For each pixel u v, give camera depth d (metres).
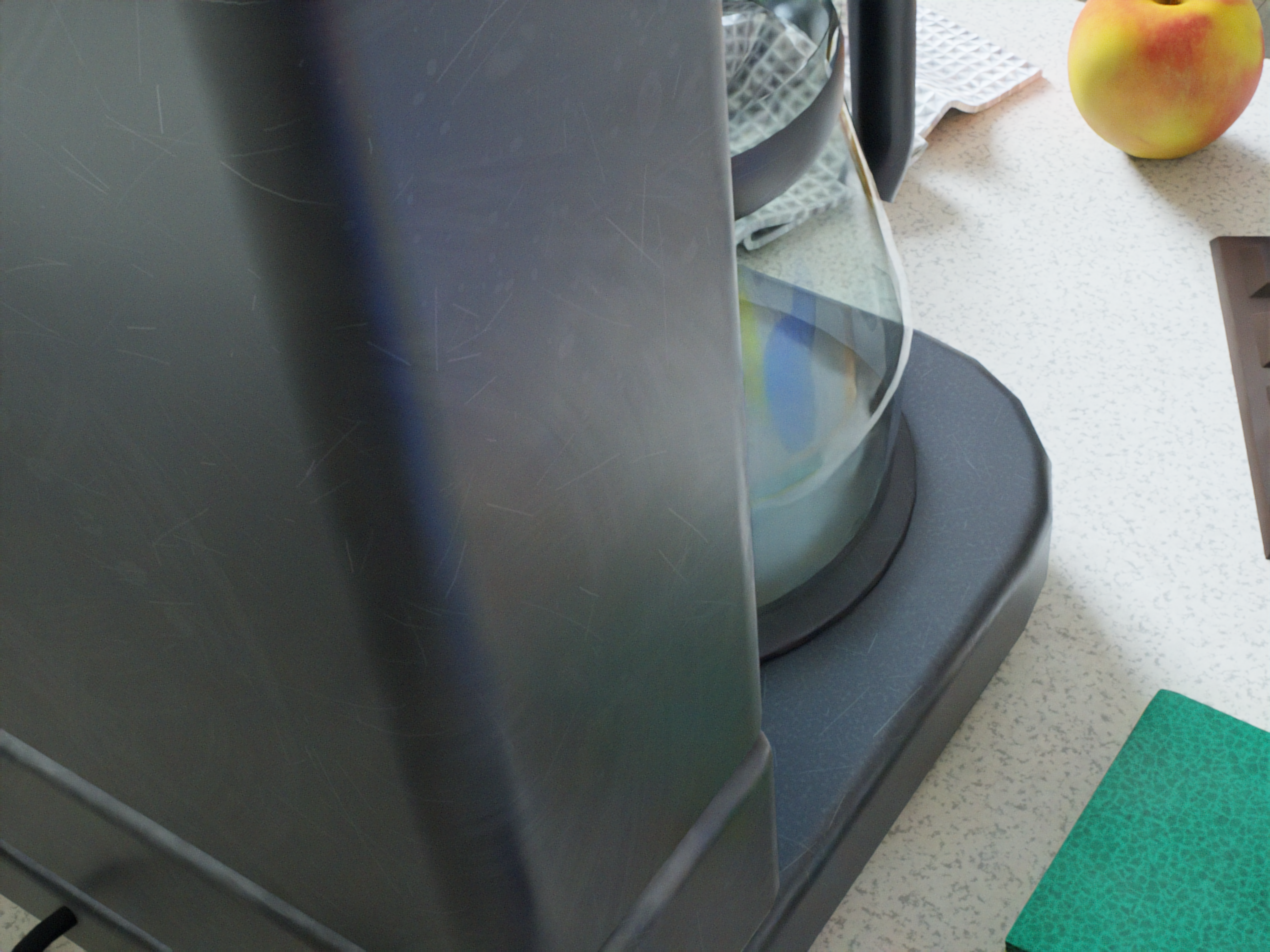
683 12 0.229
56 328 0.233
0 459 0.270
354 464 0.216
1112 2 0.595
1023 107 0.647
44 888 0.415
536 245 0.220
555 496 0.246
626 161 0.230
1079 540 0.509
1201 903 0.404
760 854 0.366
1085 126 0.637
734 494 0.294
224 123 0.184
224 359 0.213
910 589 0.450
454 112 0.198
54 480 0.264
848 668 0.434
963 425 0.486
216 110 0.183
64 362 0.238
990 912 0.433
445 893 0.281
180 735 0.301
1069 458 0.531
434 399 0.214
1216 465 0.525
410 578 0.230
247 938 0.351
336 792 0.279
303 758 0.277
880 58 0.469
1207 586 0.495
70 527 0.272
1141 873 0.411
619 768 0.294
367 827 0.281
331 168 0.187
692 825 0.330
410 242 0.199
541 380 0.232
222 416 0.223
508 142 0.208
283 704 0.269
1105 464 0.528
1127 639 0.485
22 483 0.271
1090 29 0.596
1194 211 0.602
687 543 0.285
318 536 0.228
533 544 0.245
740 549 0.304
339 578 0.232
